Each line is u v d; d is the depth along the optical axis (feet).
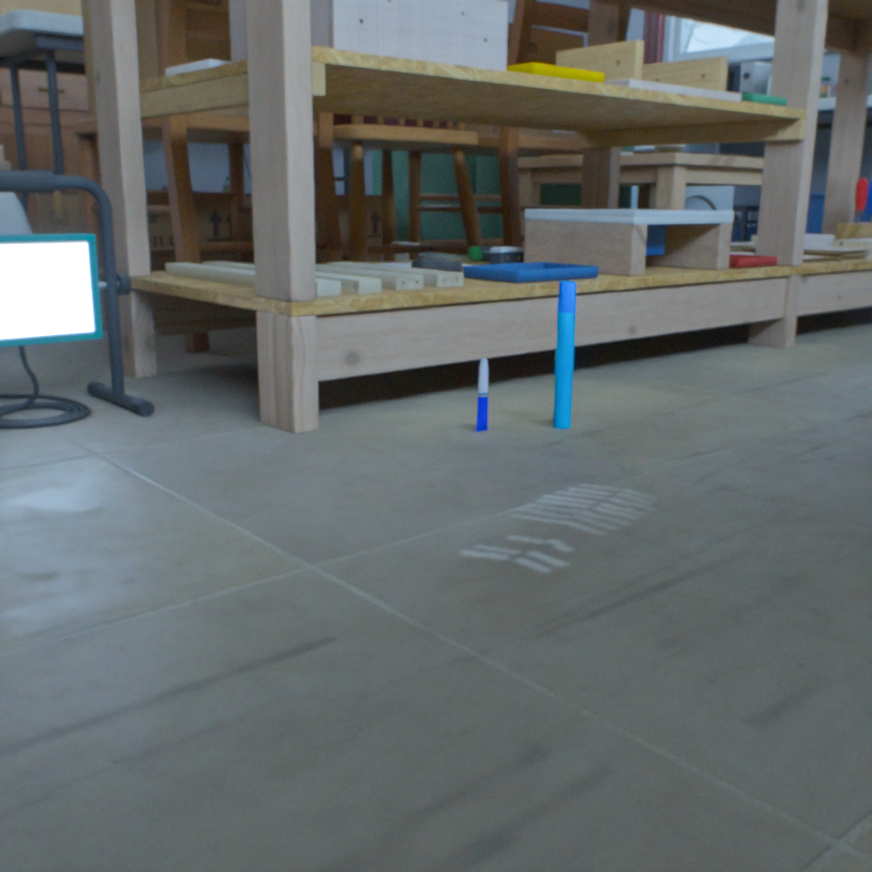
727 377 5.438
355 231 7.037
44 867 1.422
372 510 3.067
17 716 1.834
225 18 5.889
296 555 2.675
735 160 9.484
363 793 1.608
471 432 4.102
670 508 3.113
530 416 4.415
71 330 4.296
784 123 6.223
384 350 4.315
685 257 6.114
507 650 2.123
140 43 6.157
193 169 16.445
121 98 4.887
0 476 3.399
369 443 3.903
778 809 1.576
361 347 4.227
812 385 5.225
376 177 12.313
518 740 1.770
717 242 5.922
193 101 4.529
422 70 4.113
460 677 2.001
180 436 3.989
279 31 3.679
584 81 4.772
